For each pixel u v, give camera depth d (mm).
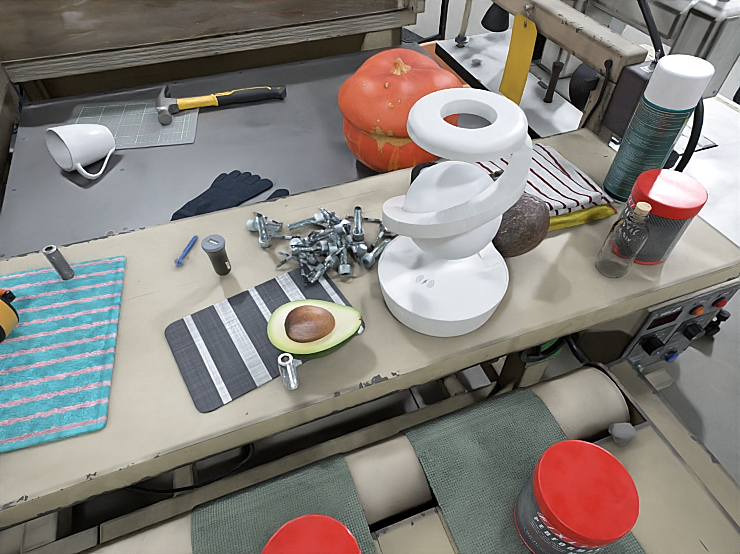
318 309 496
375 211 688
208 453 482
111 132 1126
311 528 359
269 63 1555
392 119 874
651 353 727
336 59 1391
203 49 1297
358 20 1385
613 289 589
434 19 3685
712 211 907
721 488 530
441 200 443
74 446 460
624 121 772
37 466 447
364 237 652
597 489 378
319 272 592
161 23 1209
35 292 581
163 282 598
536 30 893
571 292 585
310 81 1302
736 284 697
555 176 716
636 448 501
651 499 467
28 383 500
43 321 553
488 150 377
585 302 575
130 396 494
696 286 622
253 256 628
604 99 796
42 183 1001
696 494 471
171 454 458
